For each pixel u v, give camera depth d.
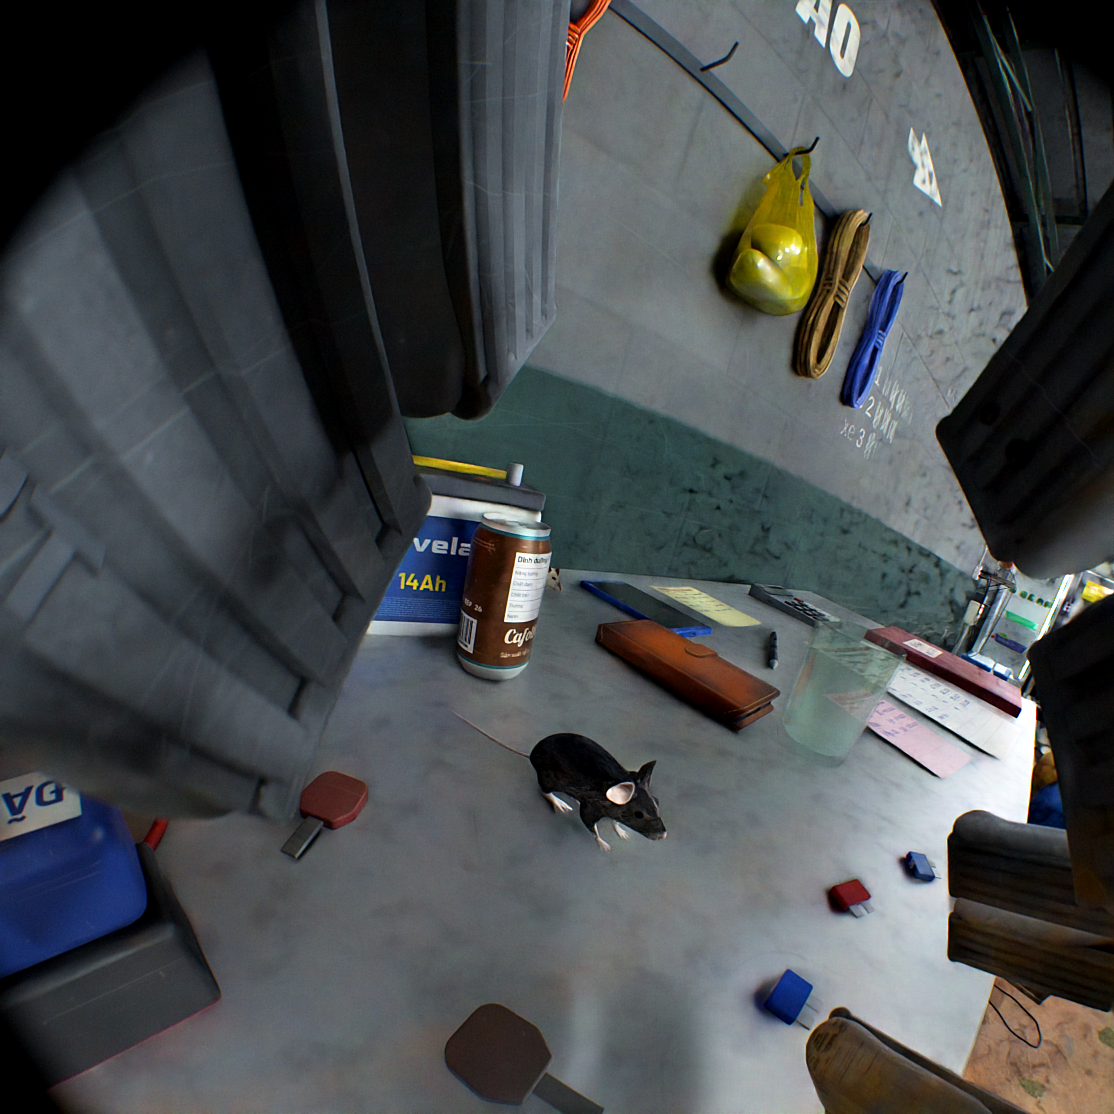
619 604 0.516
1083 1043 0.705
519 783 0.211
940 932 0.171
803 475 0.897
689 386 0.623
